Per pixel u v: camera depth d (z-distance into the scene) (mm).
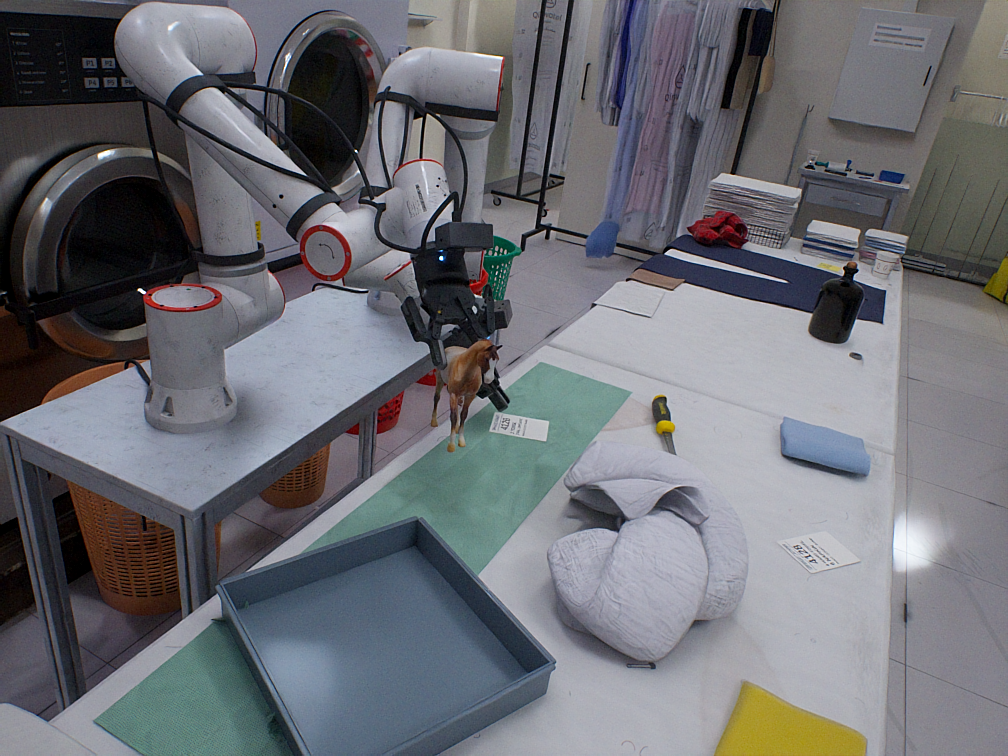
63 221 1731
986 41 5766
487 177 6776
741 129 4846
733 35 4334
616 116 4899
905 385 3970
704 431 1442
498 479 1205
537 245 5529
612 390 1550
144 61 992
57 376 1940
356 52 2758
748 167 4982
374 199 1105
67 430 1174
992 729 1946
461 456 1252
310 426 1273
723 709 849
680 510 996
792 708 849
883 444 1486
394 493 1136
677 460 1077
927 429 3518
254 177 1007
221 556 2173
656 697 851
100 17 1754
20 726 685
